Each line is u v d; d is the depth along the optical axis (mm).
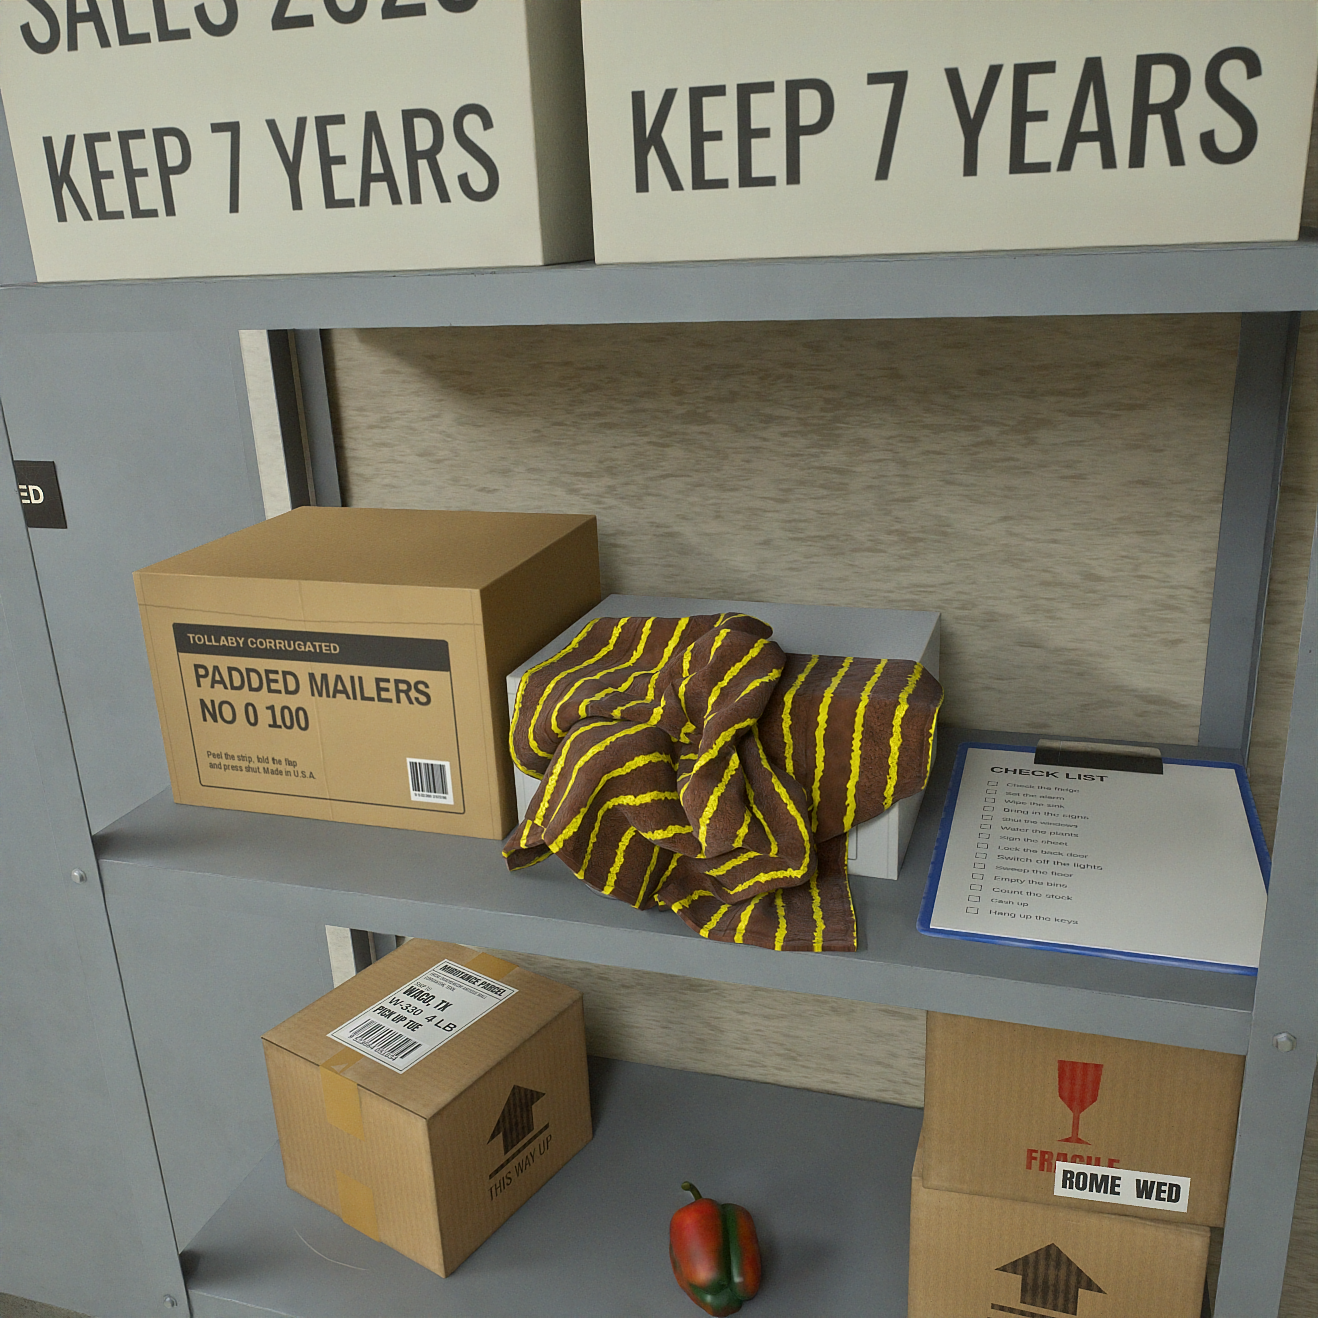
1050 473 1057
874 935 819
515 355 1167
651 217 730
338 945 1447
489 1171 1126
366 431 1239
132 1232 1869
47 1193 1900
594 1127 1277
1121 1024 753
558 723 873
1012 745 1089
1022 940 800
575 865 813
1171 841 912
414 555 1003
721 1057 1352
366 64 757
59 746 936
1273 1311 781
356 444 1247
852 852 888
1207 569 1044
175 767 1042
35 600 898
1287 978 710
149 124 813
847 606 1148
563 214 789
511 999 1196
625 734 841
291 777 1008
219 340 1340
